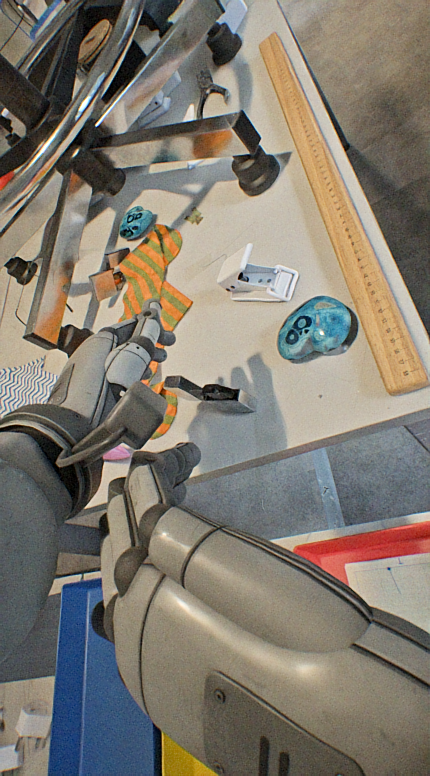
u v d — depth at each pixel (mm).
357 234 401
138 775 603
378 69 1902
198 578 119
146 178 739
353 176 450
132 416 159
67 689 698
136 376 281
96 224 792
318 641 102
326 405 369
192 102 742
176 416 475
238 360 450
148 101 684
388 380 330
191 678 116
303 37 2367
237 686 107
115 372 272
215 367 467
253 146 482
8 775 749
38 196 728
